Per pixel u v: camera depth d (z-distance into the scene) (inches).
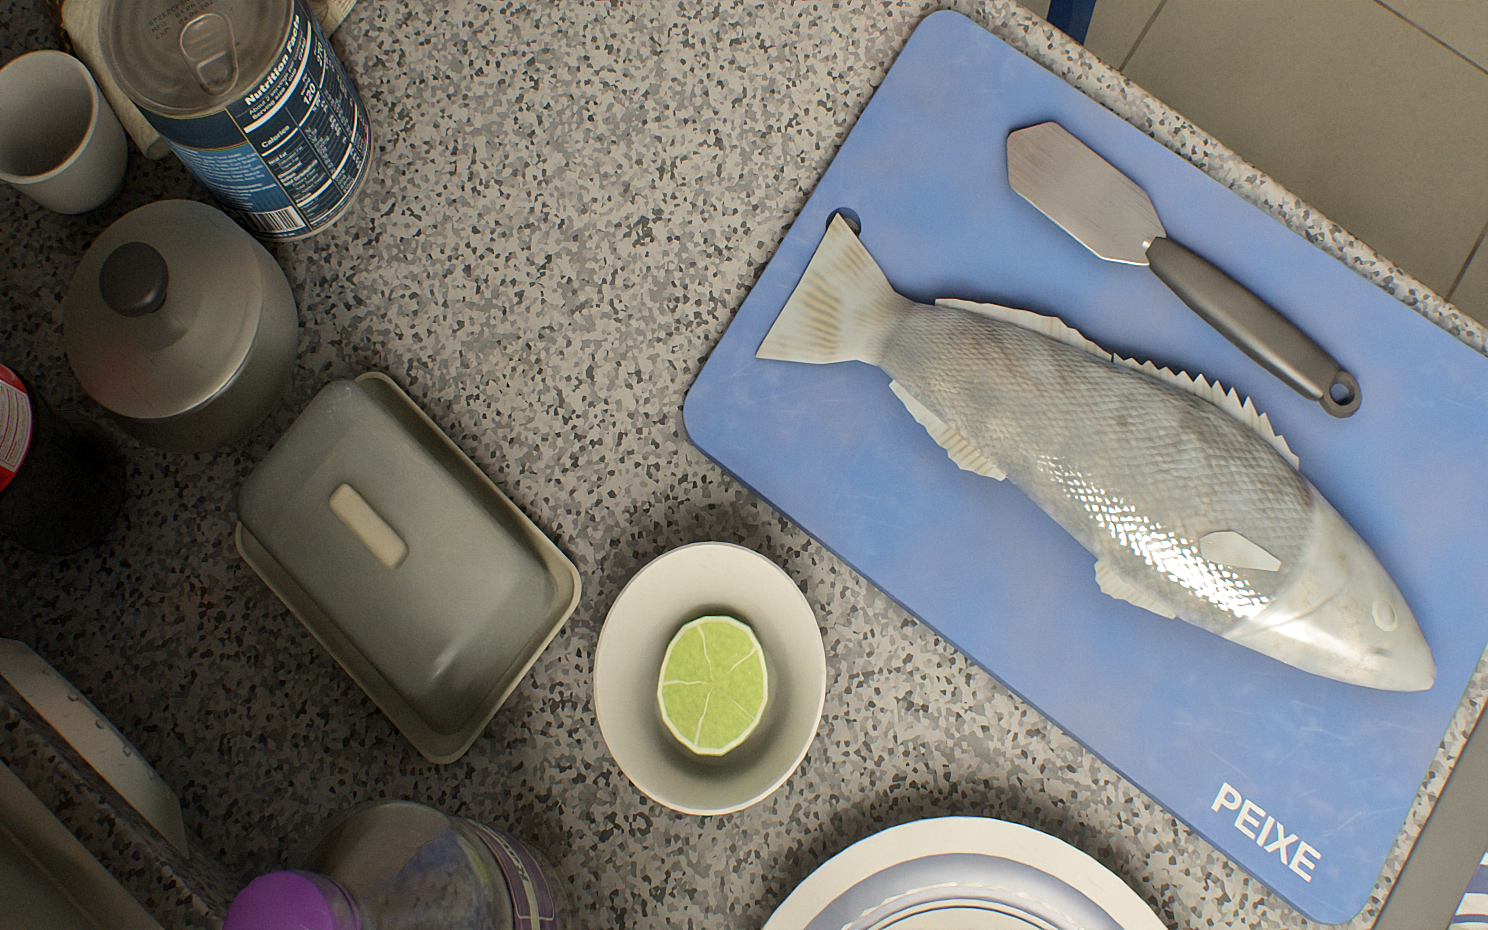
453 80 27.96
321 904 14.03
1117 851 23.50
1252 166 26.71
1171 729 23.59
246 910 14.05
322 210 26.73
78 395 26.56
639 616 23.45
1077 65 27.39
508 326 26.51
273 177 25.17
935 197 26.36
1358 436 24.77
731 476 25.47
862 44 27.74
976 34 27.23
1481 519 24.28
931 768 24.00
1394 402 24.90
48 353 26.81
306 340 26.63
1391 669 22.59
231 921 14.03
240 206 25.95
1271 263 25.70
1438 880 23.06
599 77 27.82
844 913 22.15
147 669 25.10
